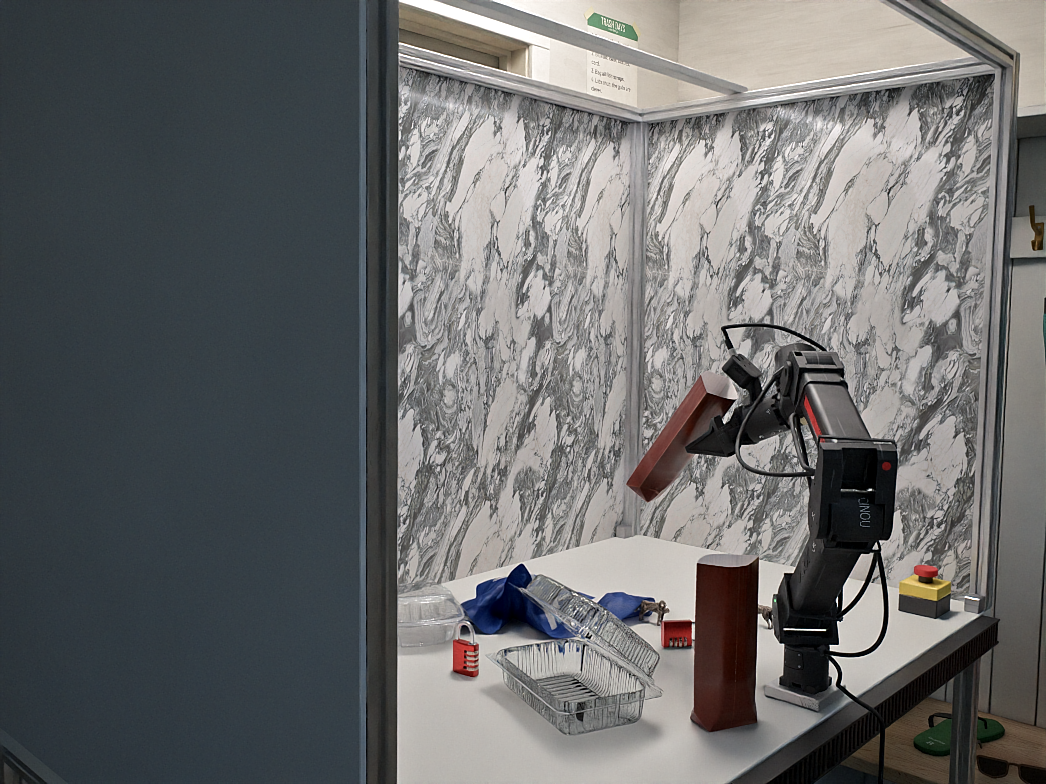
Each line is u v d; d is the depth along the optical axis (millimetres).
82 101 964
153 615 914
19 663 1156
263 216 755
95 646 1006
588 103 2061
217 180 798
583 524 2186
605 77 2504
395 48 687
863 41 2389
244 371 784
